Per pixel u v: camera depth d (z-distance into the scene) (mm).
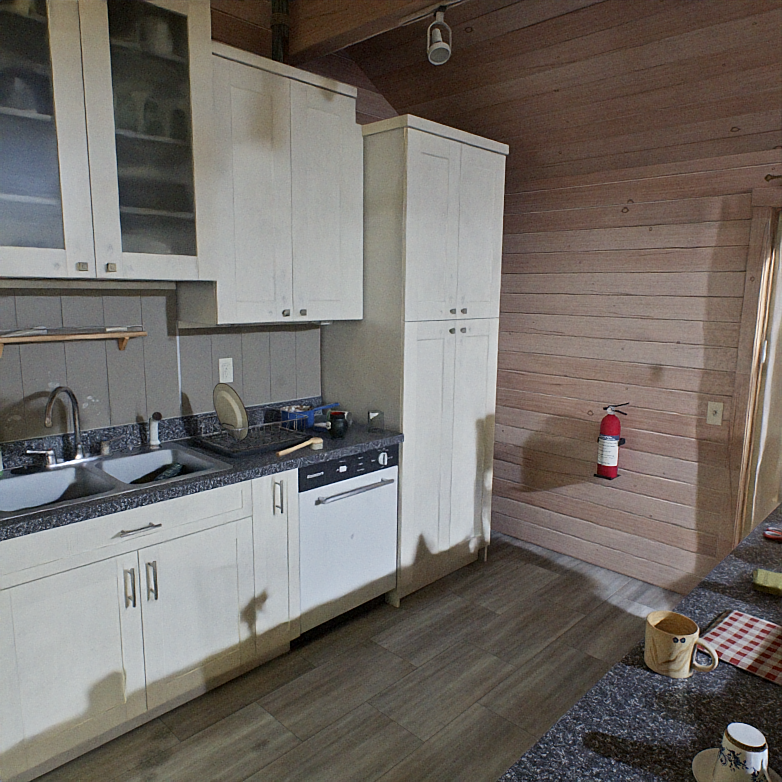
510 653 2703
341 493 2706
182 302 2625
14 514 1811
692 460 3135
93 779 1984
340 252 2855
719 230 2932
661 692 1050
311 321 2912
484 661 2642
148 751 2107
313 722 2258
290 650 2704
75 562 1914
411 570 3093
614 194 3267
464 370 3204
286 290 2659
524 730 2231
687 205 3019
